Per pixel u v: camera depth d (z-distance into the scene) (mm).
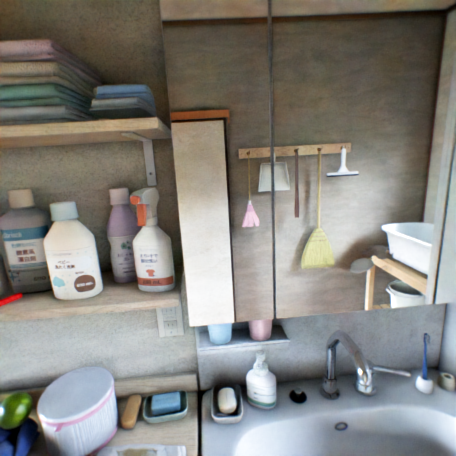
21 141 560
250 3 503
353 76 543
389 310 864
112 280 722
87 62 668
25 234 652
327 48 529
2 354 824
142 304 604
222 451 697
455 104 568
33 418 823
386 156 583
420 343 899
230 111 542
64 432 667
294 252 617
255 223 597
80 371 821
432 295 666
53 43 467
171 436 743
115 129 483
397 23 527
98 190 737
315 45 526
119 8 648
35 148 703
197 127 545
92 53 665
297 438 784
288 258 620
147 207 608
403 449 800
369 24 524
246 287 629
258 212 592
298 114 552
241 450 723
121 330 833
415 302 667
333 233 614
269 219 597
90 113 598
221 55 519
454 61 550
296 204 593
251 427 755
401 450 801
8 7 633
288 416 780
